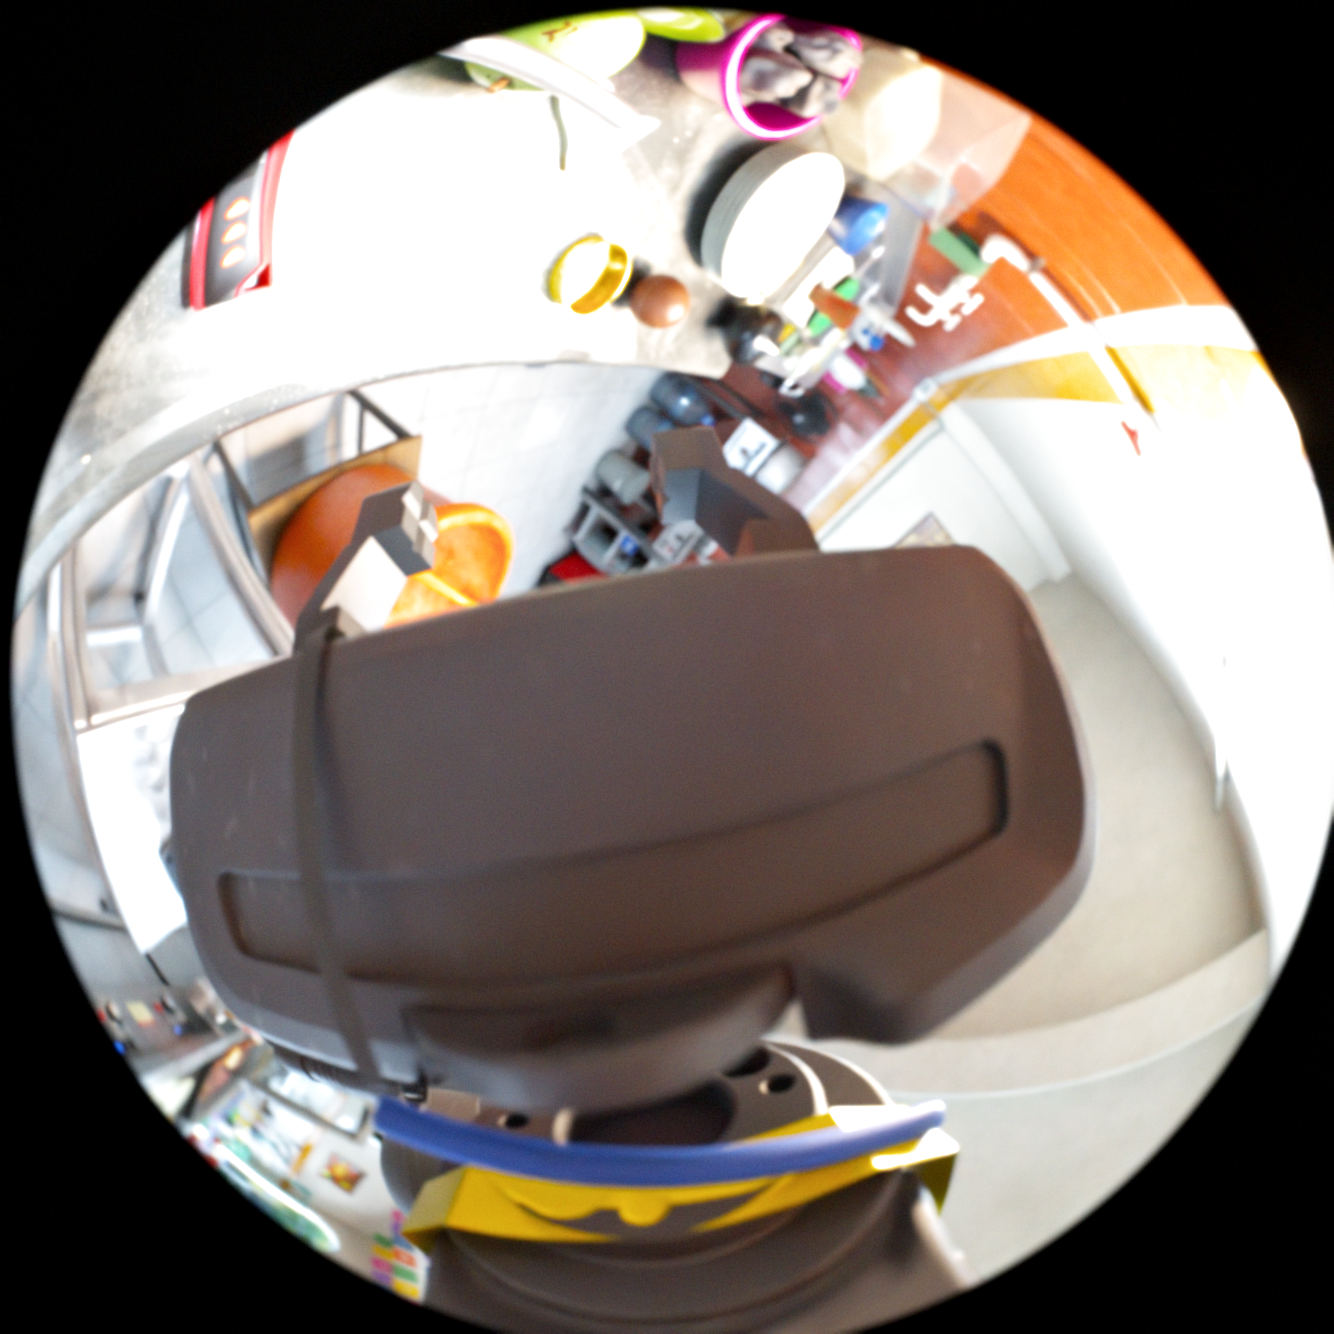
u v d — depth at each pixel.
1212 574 0.300
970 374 1.102
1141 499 0.504
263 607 0.380
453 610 0.055
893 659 0.056
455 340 0.198
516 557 2.698
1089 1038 0.406
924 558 0.064
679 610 0.056
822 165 0.160
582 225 0.173
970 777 0.054
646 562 3.623
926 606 0.060
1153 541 0.553
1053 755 0.050
